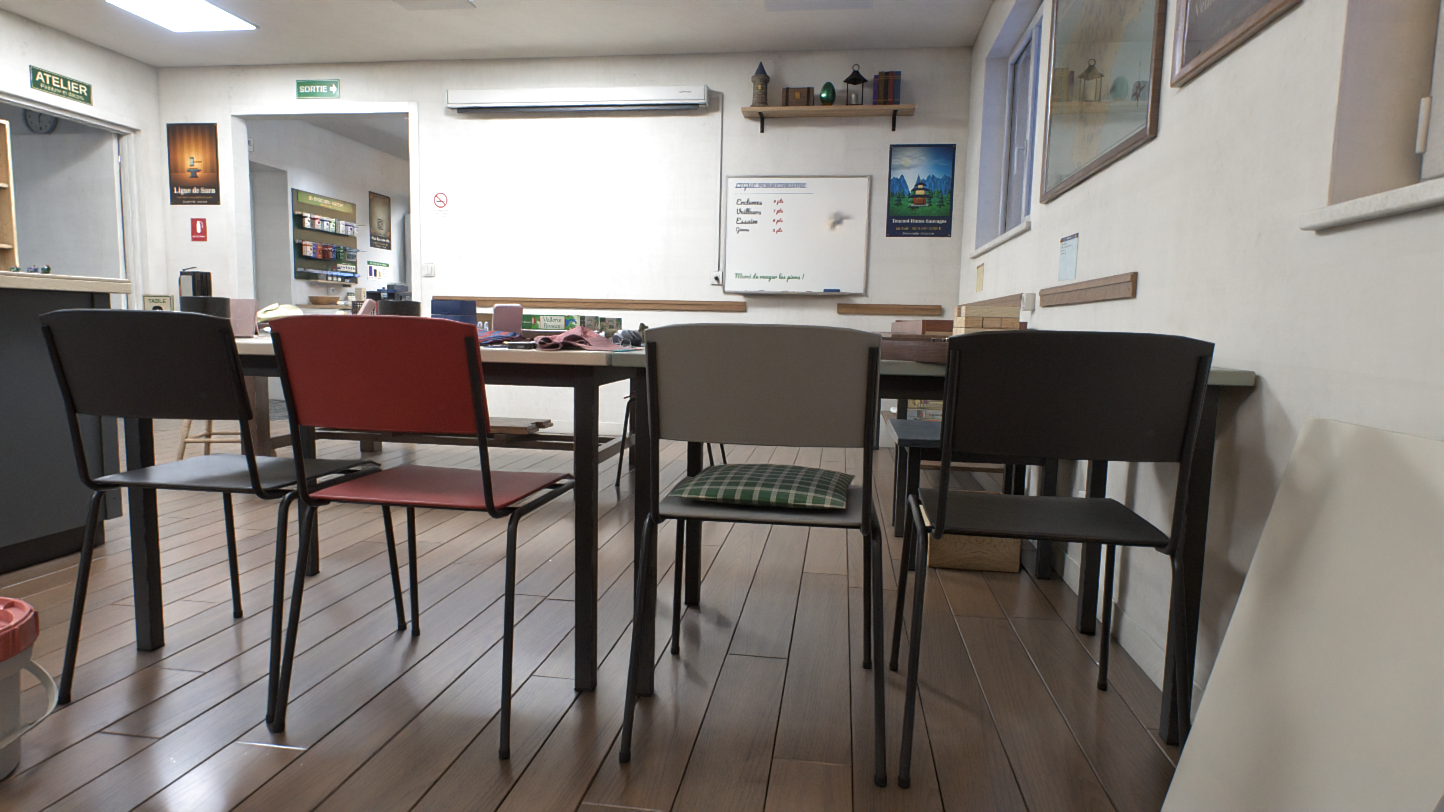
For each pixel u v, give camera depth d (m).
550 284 5.641
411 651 1.926
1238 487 1.506
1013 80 4.507
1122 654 2.006
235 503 3.388
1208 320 1.656
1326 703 1.004
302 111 5.772
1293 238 1.353
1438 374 1.013
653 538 1.691
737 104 5.327
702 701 1.706
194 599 2.243
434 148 5.663
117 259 5.846
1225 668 1.236
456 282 5.741
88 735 1.512
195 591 2.307
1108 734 1.605
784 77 5.266
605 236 5.549
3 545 2.390
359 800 1.329
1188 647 1.544
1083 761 1.501
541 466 4.411
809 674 1.849
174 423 5.774
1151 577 1.901
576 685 1.739
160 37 5.264
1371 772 0.905
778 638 2.059
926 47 5.119
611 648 1.974
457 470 1.863
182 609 2.164
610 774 1.422
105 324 1.479
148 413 1.533
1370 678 0.944
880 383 1.588
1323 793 0.967
